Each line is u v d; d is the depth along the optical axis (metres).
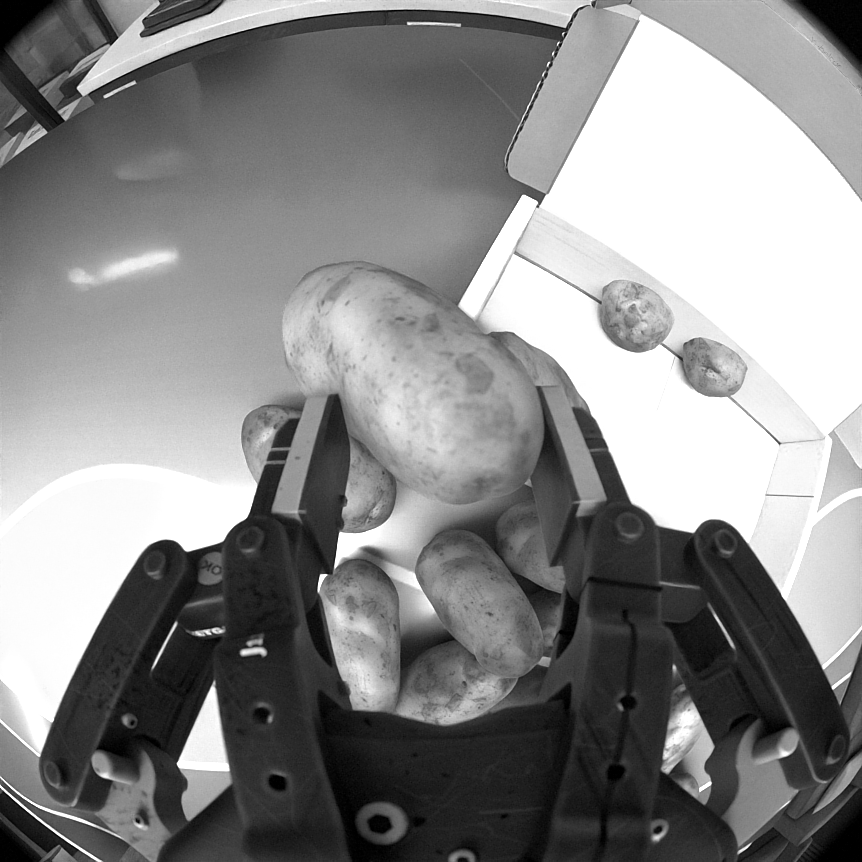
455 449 0.069
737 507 0.273
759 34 0.059
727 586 0.051
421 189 0.284
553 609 0.220
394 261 0.278
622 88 0.141
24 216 0.272
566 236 0.232
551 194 0.209
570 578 0.072
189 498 0.261
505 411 0.069
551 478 0.081
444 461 0.070
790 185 0.127
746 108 0.111
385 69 0.296
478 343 0.074
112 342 0.267
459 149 0.289
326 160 0.284
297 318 0.103
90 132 0.283
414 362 0.071
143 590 0.055
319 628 0.071
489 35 0.307
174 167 0.280
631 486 0.271
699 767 0.256
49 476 0.256
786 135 0.106
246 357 0.270
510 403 0.069
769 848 0.683
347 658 0.195
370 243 0.279
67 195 0.276
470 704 0.195
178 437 0.264
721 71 0.102
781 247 0.157
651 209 0.188
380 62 0.297
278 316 0.273
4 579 0.243
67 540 0.253
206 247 0.275
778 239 0.155
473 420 0.068
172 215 0.276
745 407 0.276
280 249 0.277
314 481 0.075
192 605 0.059
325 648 0.068
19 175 0.277
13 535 0.248
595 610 0.052
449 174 0.286
